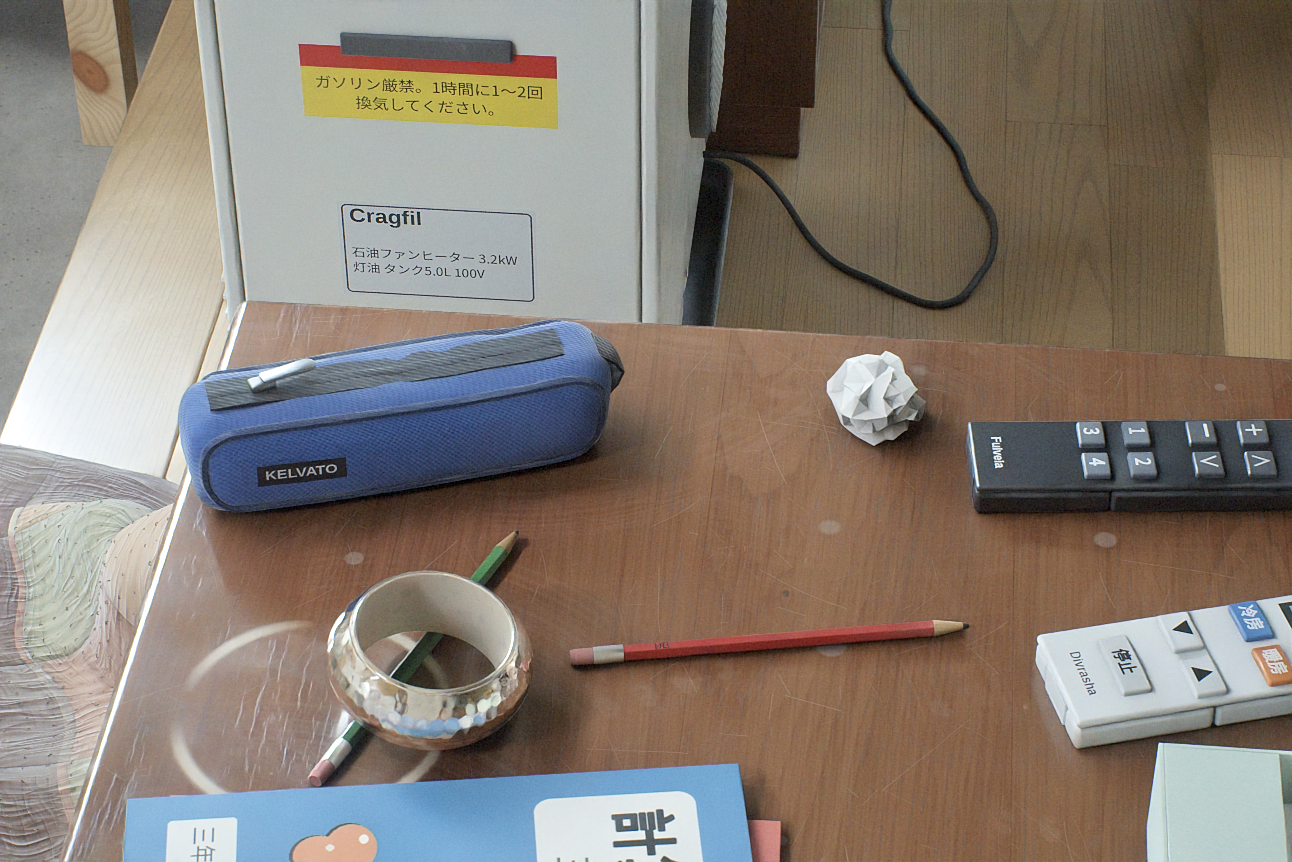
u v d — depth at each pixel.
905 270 2.225
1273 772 1.245
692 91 2.042
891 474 1.463
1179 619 1.357
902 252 2.241
